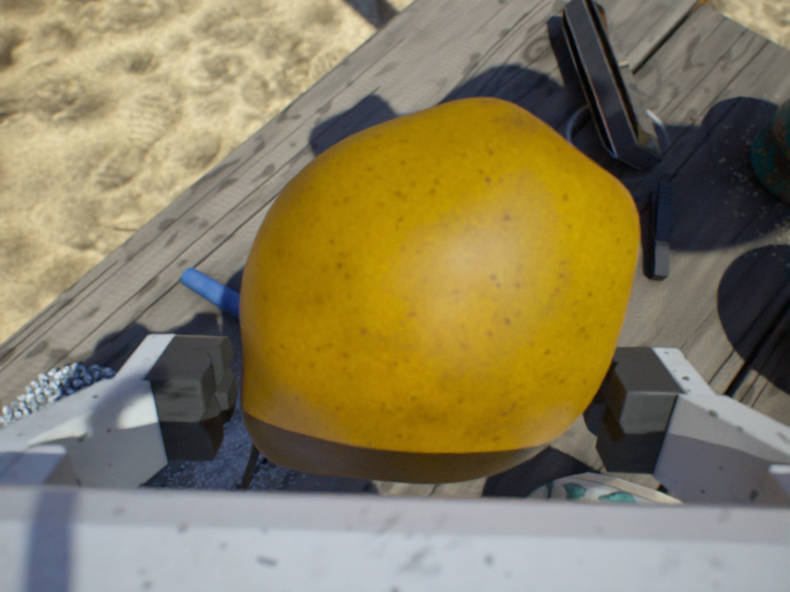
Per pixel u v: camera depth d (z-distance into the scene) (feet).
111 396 0.283
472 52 1.589
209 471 1.171
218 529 0.177
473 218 0.232
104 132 3.955
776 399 1.207
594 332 0.256
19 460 0.238
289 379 0.262
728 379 1.226
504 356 0.237
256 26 4.319
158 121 3.983
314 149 1.473
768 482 0.240
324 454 0.296
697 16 1.628
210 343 0.334
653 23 1.619
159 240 1.379
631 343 1.261
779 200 1.393
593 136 1.475
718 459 0.282
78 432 0.268
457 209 0.232
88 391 0.287
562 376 0.253
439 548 0.173
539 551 0.172
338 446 0.276
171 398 0.305
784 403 1.203
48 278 3.540
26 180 3.814
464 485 1.153
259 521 0.181
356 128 1.496
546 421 0.264
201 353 0.324
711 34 1.601
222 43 4.243
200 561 0.167
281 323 0.253
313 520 0.182
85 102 4.048
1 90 4.113
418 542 0.174
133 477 0.305
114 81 4.117
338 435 0.267
